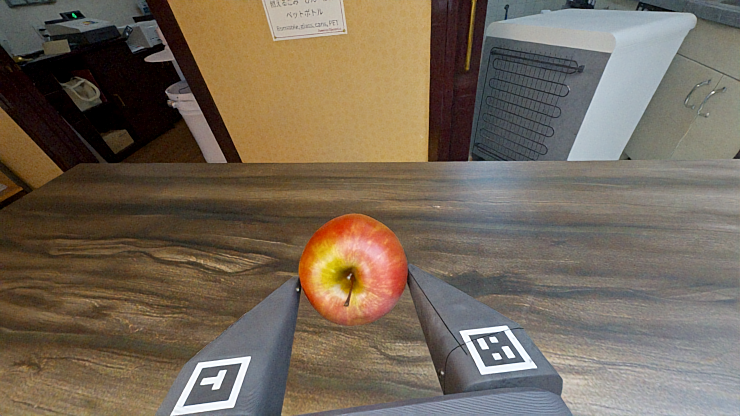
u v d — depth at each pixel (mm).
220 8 921
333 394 305
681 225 417
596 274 374
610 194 481
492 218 471
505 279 384
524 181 532
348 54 939
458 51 916
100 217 604
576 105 1127
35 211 651
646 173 509
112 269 485
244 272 446
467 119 1050
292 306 143
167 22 968
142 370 349
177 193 640
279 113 1124
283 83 1043
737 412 259
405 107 1018
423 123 1044
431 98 970
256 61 1009
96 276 477
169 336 379
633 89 1179
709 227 409
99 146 2579
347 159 1205
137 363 356
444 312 121
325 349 342
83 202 657
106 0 3034
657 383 281
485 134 1568
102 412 320
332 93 1033
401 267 148
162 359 356
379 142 1126
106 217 602
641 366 293
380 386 305
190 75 1076
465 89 985
